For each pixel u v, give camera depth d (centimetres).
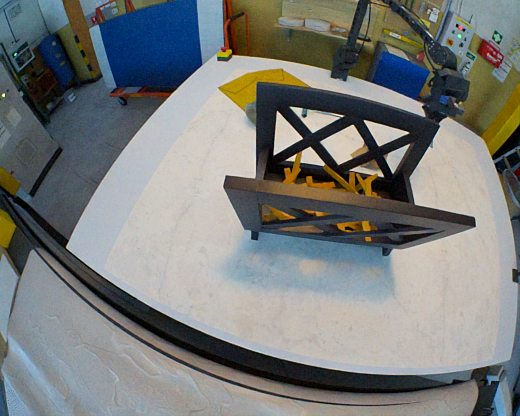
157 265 52.1
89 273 104.2
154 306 47.1
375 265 51.9
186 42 158.5
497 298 41.6
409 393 40.9
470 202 60.9
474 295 44.2
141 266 51.8
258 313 47.1
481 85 119.2
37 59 178.5
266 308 47.7
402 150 71.6
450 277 48.3
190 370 45.1
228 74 95.2
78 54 230.1
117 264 51.7
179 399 39.8
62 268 60.3
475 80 120.2
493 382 30.1
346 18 139.6
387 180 51.8
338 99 37.1
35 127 147.4
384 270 51.1
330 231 43.8
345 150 70.3
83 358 41.0
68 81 258.6
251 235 54.6
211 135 73.5
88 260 51.7
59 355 38.9
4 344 31.5
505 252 49.6
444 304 44.7
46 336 41.2
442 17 89.9
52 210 162.4
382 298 47.6
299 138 72.5
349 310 46.8
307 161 67.7
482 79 113.0
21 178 145.6
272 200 28.5
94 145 203.2
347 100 36.8
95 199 61.9
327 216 33.6
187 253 53.9
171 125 77.2
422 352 39.0
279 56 204.3
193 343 79.4
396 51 135.9
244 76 91.5
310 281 50.6
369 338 43.0
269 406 40.2
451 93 37.4
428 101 45.0
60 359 38.2
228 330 45.1
